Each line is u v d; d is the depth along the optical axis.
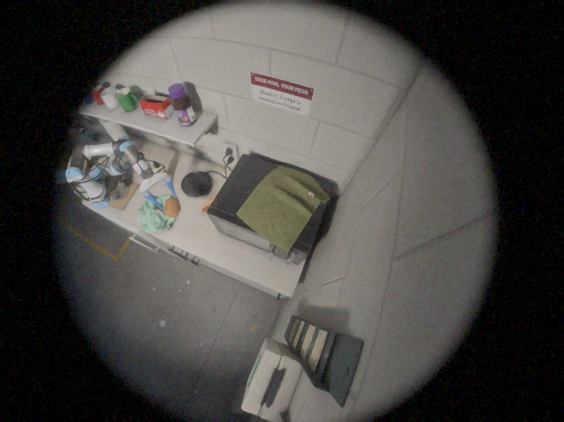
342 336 0.341
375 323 0.265
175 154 1.265
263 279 0.973
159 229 0.992
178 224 1.069
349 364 0.273
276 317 1.710
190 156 1.262
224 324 1.666
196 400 1.401
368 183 0.588
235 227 0.834
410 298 0.215
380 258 0.334
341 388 0.259
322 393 0.314
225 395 1.436
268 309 1.734
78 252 1.831
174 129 0.823
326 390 0.289
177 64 0.693
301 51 0.517
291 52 0.529
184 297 1.738
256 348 1.601
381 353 0.221
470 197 0.174
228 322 1.674
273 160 1.006
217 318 1.683
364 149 0.733
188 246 1.023
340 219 0.792
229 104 0.793
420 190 0.282
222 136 0.993
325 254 0.813
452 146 0.229
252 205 0.829
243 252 1.023
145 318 1.640
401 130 0.452
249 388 0.454
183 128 0.826
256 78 0.645
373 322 0.271
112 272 1.781
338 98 0.602
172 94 0.690
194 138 0.804
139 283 1.760
